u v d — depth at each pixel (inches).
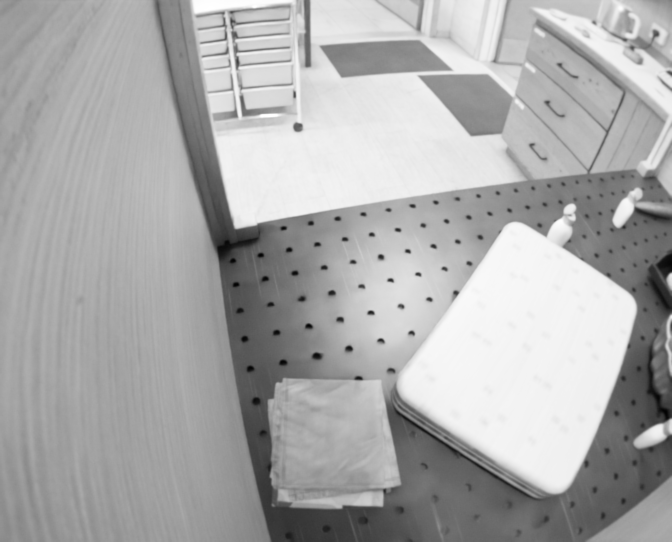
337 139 85.49
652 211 32.32
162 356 9.95
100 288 6.76
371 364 24.55
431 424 20.09
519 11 98.01
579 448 18.04
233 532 11.27
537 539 17.34
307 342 25.38
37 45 4.46
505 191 33.76
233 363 24.41
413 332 25.99
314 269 28.63
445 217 31.70
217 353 19.41
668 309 26.43
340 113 91.57
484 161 82.73
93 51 7.15
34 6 4.09
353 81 101.10
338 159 81.51
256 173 78.90
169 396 9.61
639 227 31.96
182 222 16.95
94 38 7.15
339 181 77.64
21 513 2.55
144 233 10.58
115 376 6.52
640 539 11.46
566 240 28.45
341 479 19.92
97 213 7.17
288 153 82.54
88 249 6.48
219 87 77.78
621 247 30.37
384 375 24.12
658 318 25.96
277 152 82.75
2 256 3.64
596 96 51.25
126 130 9.82
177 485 7.92
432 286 27.90
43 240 4.79
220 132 87.30
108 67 8.29
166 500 6.89
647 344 24.64
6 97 3.73
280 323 26.13
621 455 19.83
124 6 9.51
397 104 94.66
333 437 21.20
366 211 31.89
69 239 5.71
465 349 21.99
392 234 30.57
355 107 93.26
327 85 99.56
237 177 78.24
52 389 4.21
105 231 7.51
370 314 27.14
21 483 2.80
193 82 19.15
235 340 25.34
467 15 109.87
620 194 34.60
